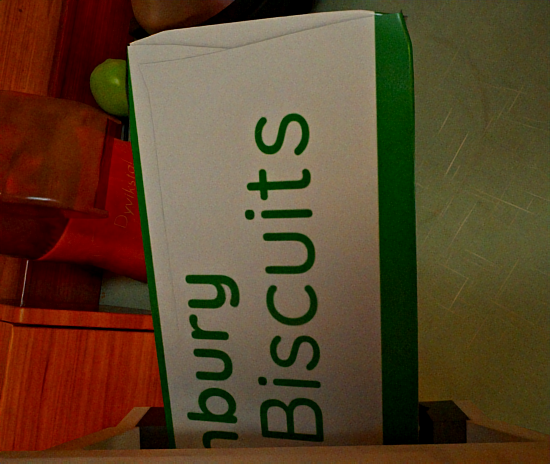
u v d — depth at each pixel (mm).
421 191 366
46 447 368
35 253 390
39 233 372
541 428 292
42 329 371
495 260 324
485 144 340
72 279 607
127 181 394
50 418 371
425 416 130
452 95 361
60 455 86
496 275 322
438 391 335
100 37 640
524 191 319
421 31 386
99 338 395
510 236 320
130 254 419
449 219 349
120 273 450
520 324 308
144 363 415
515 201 321
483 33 353
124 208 393
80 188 361
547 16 326
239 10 432
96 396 391
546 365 296
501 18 346
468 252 336
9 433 354
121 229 398
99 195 373
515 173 324
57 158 363
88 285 623
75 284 610
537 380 297
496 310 319
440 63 372
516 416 302
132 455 85
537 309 303
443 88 367
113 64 593
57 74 596
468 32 361
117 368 402
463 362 328
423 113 375
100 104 610
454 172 352
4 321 377
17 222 408
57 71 596
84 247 387
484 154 339
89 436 114
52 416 372
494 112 339
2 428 352
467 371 325
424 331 348
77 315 385
